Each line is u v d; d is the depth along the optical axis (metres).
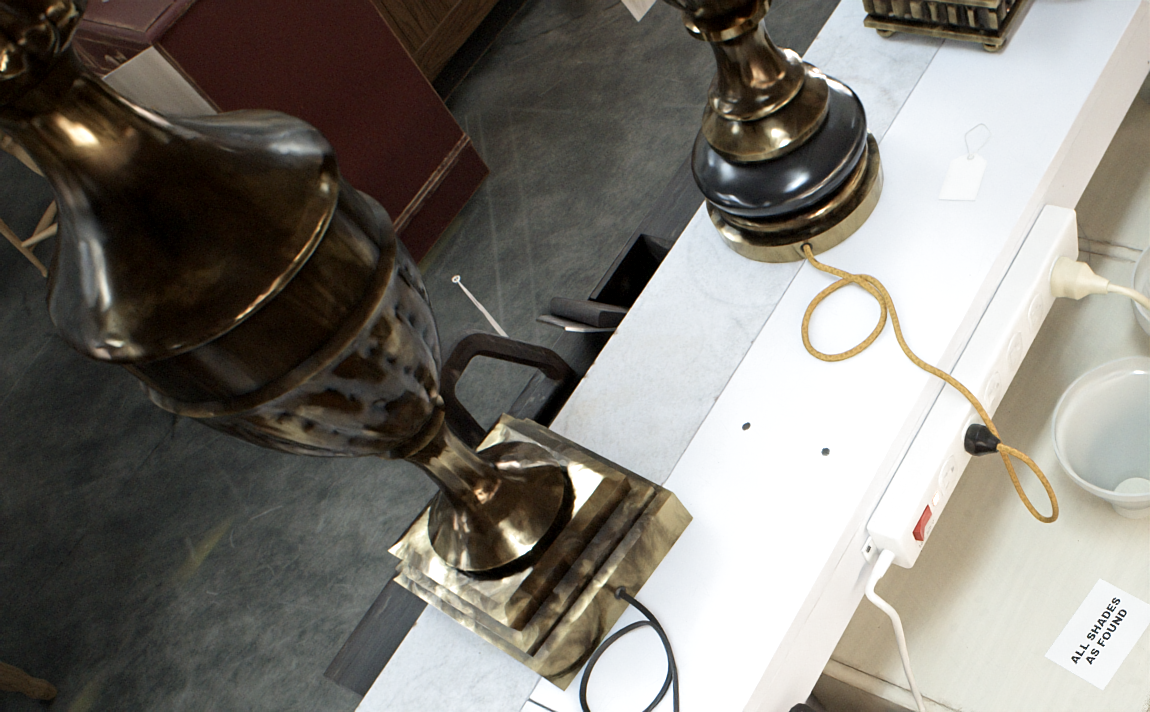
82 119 0.412
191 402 0.489
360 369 0.504
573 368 0.904
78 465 2.632
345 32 2.295
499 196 2.707
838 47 0.964
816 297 0.831
